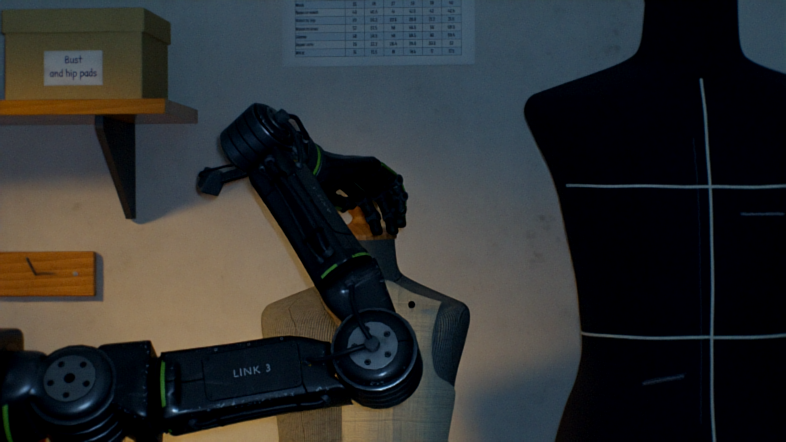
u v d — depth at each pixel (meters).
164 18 3.015
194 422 2.023
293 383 2.015
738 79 2.572
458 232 2.979
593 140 2.538
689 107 2.548
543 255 2.969
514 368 2.972
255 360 2.029
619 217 2.516
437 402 2.605
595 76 2.619
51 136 3.028
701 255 2.500
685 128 2.534
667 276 2.504
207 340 3.009
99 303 3.022
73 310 3.025
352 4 2.990
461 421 2.978
